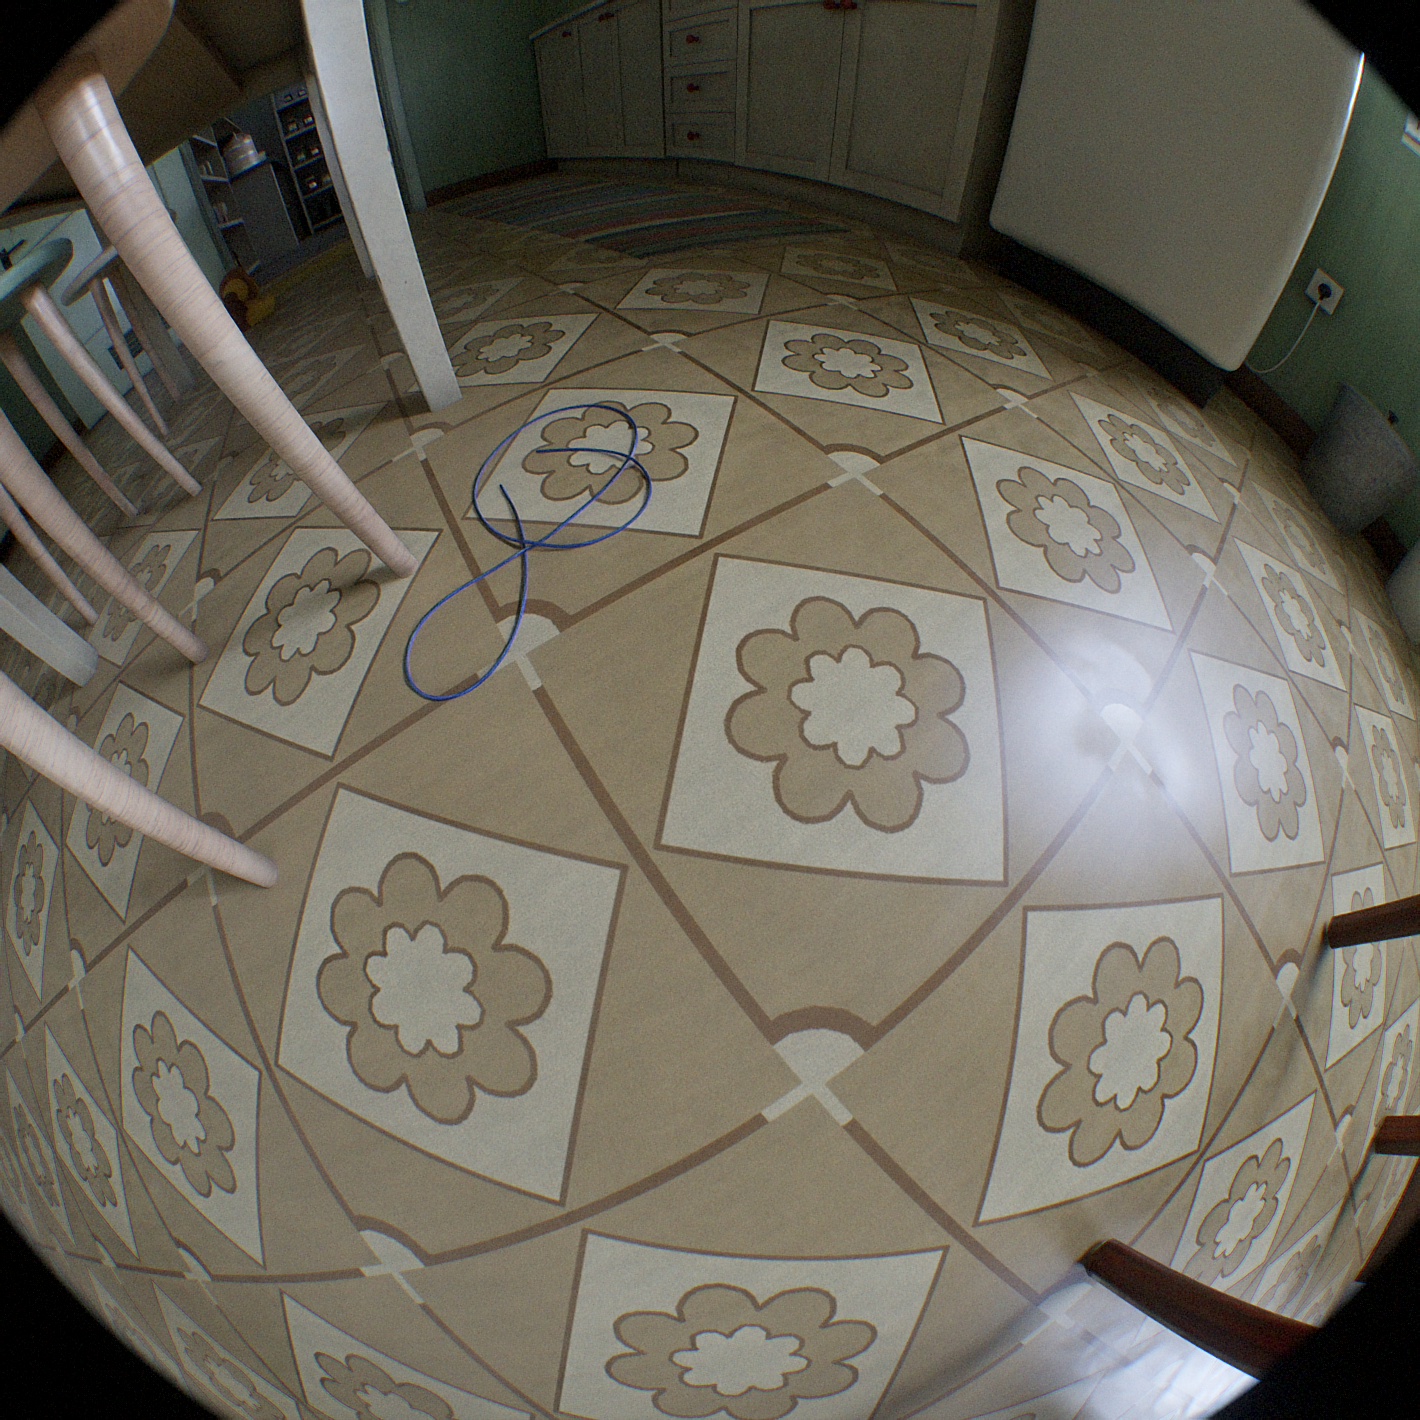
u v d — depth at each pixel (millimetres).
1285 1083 121
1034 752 274
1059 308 718
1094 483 409
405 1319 83
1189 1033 172
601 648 307
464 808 257
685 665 302
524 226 918
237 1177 110
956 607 325
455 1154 161
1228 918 206
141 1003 155
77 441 268
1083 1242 110
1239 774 257
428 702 288
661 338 510
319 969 203
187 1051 150
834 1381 77
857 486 381
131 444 603
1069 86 300
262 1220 97
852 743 278
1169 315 484
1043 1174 147
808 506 368
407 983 207
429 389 427
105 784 112
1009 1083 181
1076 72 266
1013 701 291
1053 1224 125
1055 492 395
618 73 961
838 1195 157
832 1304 117
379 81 827
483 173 1546
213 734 270
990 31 301
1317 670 305
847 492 377
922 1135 172
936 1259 127
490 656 304
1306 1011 147
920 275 698
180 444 524
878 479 387
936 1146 167
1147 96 211
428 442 421
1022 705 289
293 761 264
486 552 346
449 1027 198
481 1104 179
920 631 315
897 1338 94
